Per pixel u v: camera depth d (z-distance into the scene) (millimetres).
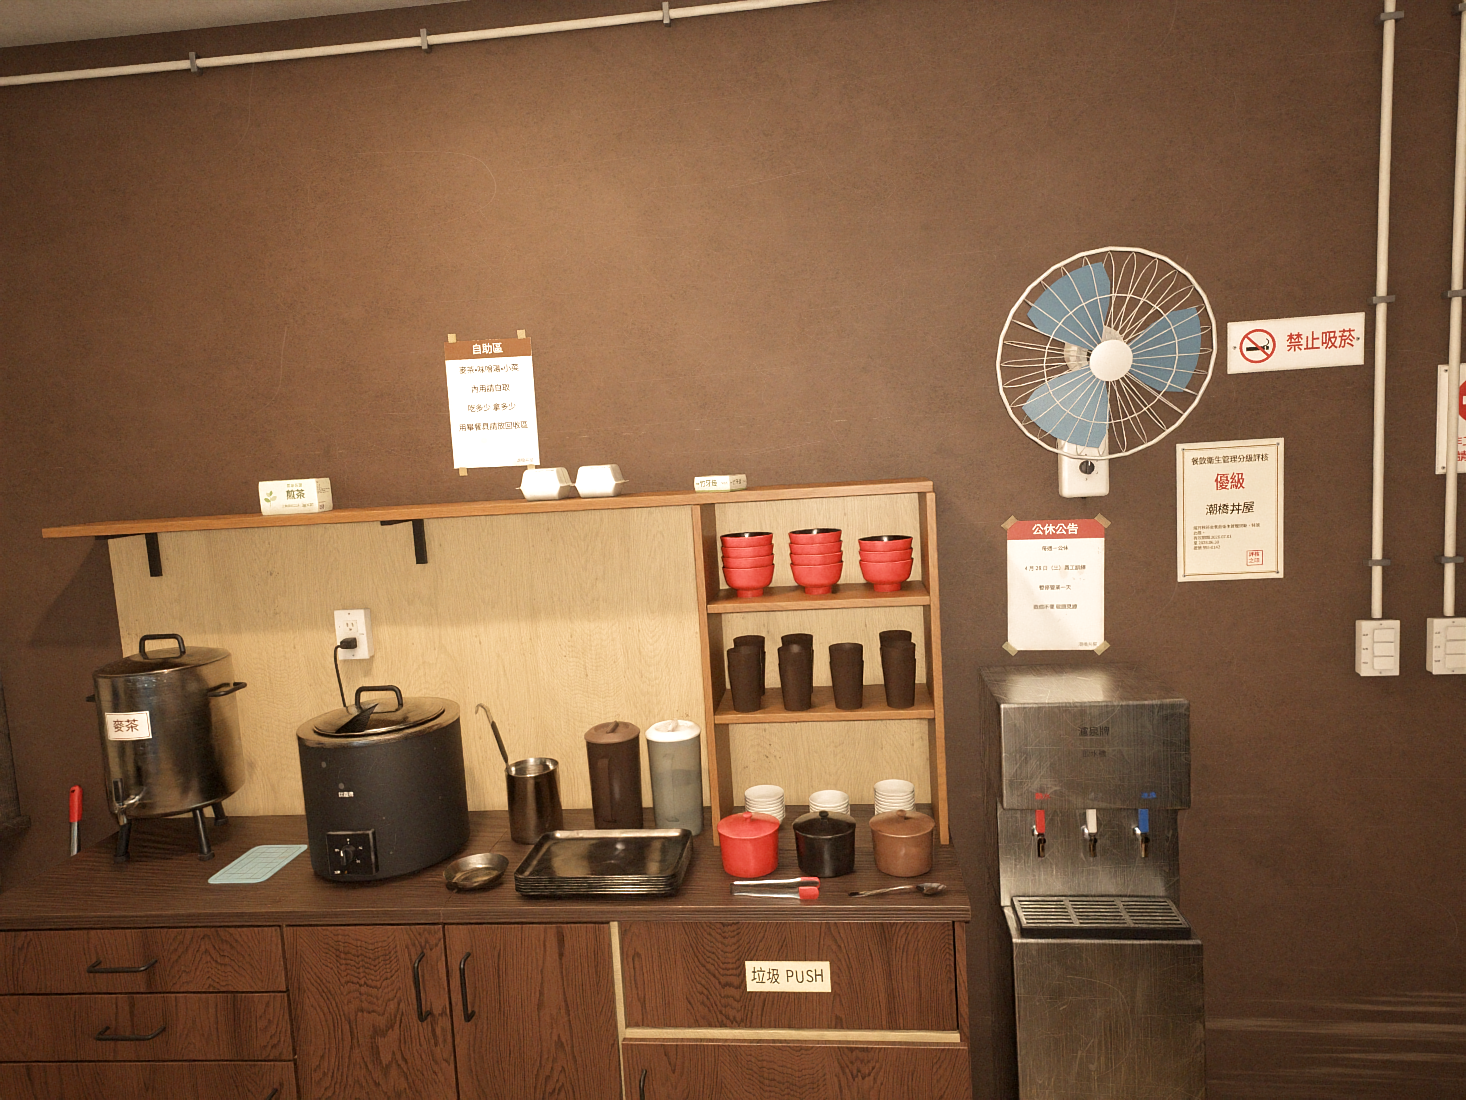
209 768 2155
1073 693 1916
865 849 1989
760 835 1875
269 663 2356
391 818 1954
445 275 2214
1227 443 2064
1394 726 2098
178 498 2351
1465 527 2036
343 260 2237
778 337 2147
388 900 1896
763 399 2166
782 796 2129
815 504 2163
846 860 1876
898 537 2083
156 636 2188
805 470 2174
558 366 2210
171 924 1916
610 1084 1853
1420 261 1987
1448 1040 2163
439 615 2293
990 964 2215
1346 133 1975
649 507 2206
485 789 2331
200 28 2211
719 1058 1822
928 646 2046
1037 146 2041
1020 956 1874
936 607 1936
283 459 2310
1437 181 1967
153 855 2202
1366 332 2013
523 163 2165
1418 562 2054
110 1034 1961
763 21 2074
